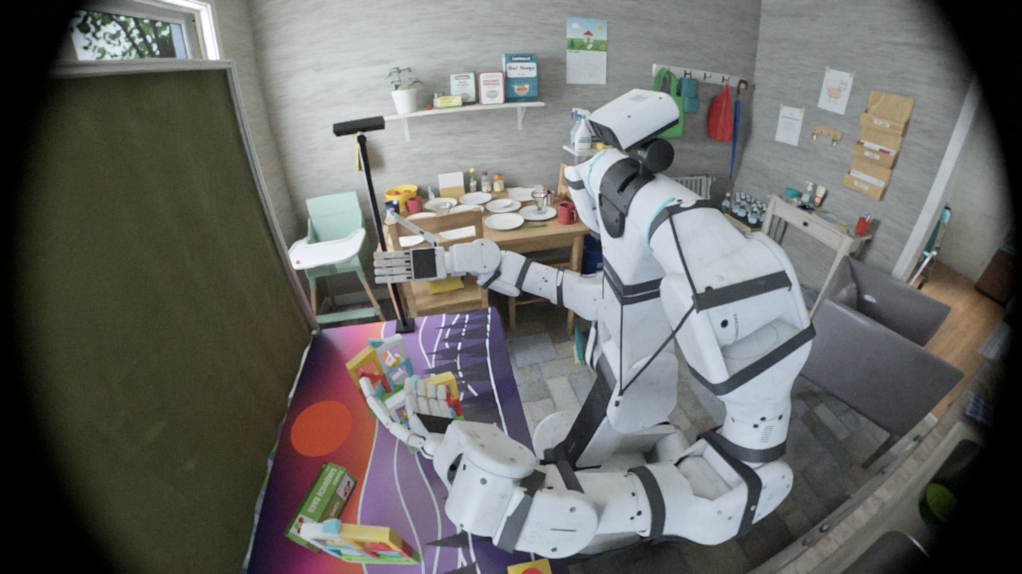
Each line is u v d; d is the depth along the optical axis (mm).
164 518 297
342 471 564
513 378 852
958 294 2024
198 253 515
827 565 296
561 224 1741
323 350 942
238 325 623
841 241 1553
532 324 2214
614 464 1055
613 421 665
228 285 601
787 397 315
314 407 762
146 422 325
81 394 234
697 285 323
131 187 349
